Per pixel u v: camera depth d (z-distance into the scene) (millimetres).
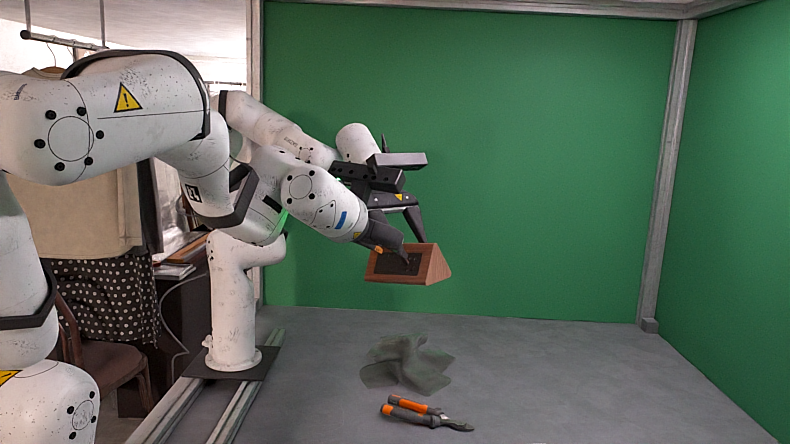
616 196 1745
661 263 1744
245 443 1088
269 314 1751
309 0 1607
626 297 1809
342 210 793
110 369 2278
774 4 1270
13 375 581
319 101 1701
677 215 1664
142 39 5563
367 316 1775
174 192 3687
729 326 1378
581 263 1789
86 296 2385
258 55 1639
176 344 2696
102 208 2062
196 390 1250
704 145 1535
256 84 1655
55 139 455
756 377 1267
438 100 1695
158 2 3303
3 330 519
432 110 1702
